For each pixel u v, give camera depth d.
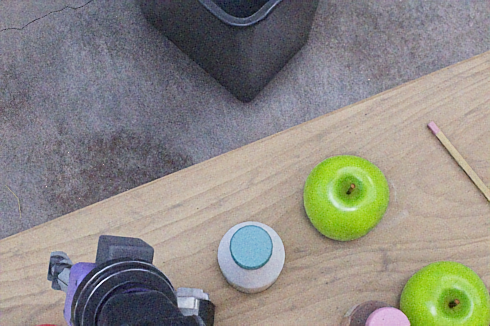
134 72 1.648
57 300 0.665
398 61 1.649
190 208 0.683
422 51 1.654
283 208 0.683
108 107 1.630
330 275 0.668
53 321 0.661
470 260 0.670
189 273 0.670
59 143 1.612
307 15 1.454
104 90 1.639
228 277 0.585
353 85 1.637
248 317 0.660
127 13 1.682
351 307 0.645
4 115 1.627
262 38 1.289
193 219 0.681
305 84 1.639
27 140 1.614
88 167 1.598
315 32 1.667
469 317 0.585
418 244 0.674
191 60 1.654
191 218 0.681
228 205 0.684
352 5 1.682
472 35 1.662
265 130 1.615
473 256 0.671
